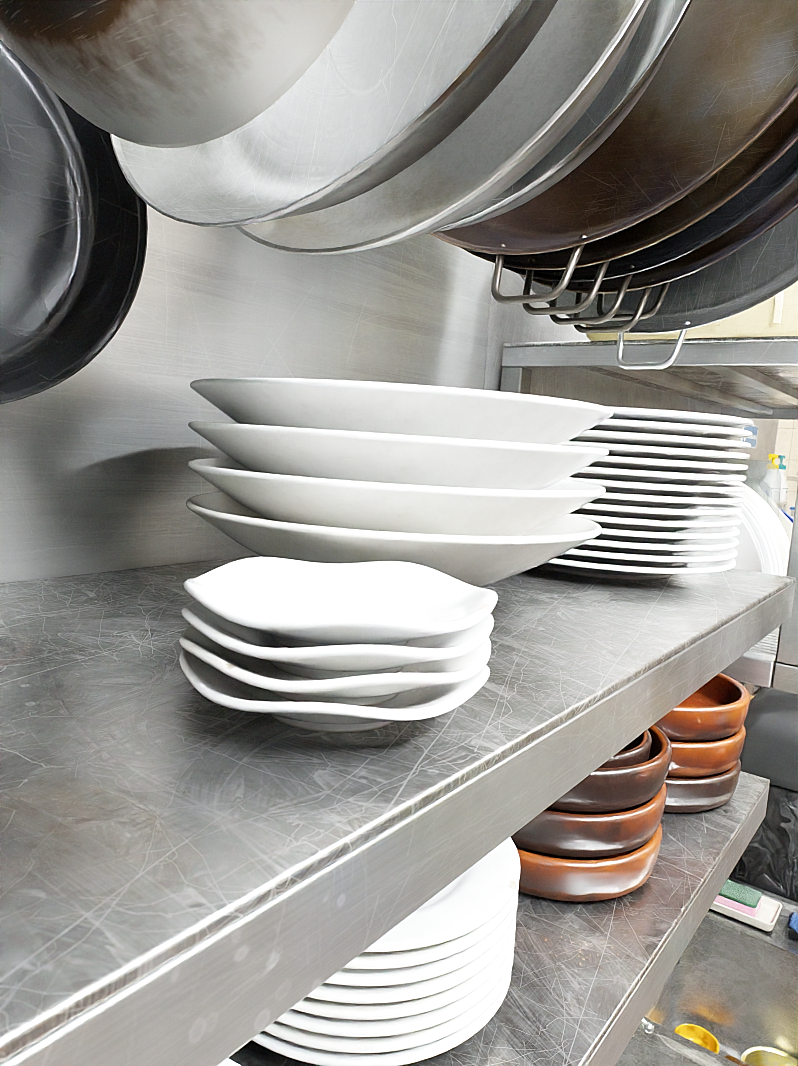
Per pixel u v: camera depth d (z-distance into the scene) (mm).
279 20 267
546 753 349
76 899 197
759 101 530
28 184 506
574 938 562
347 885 238
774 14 530
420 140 318
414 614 350
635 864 608
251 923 205
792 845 1646
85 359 491
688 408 1819
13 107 500
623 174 585
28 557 573
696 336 925
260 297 721
